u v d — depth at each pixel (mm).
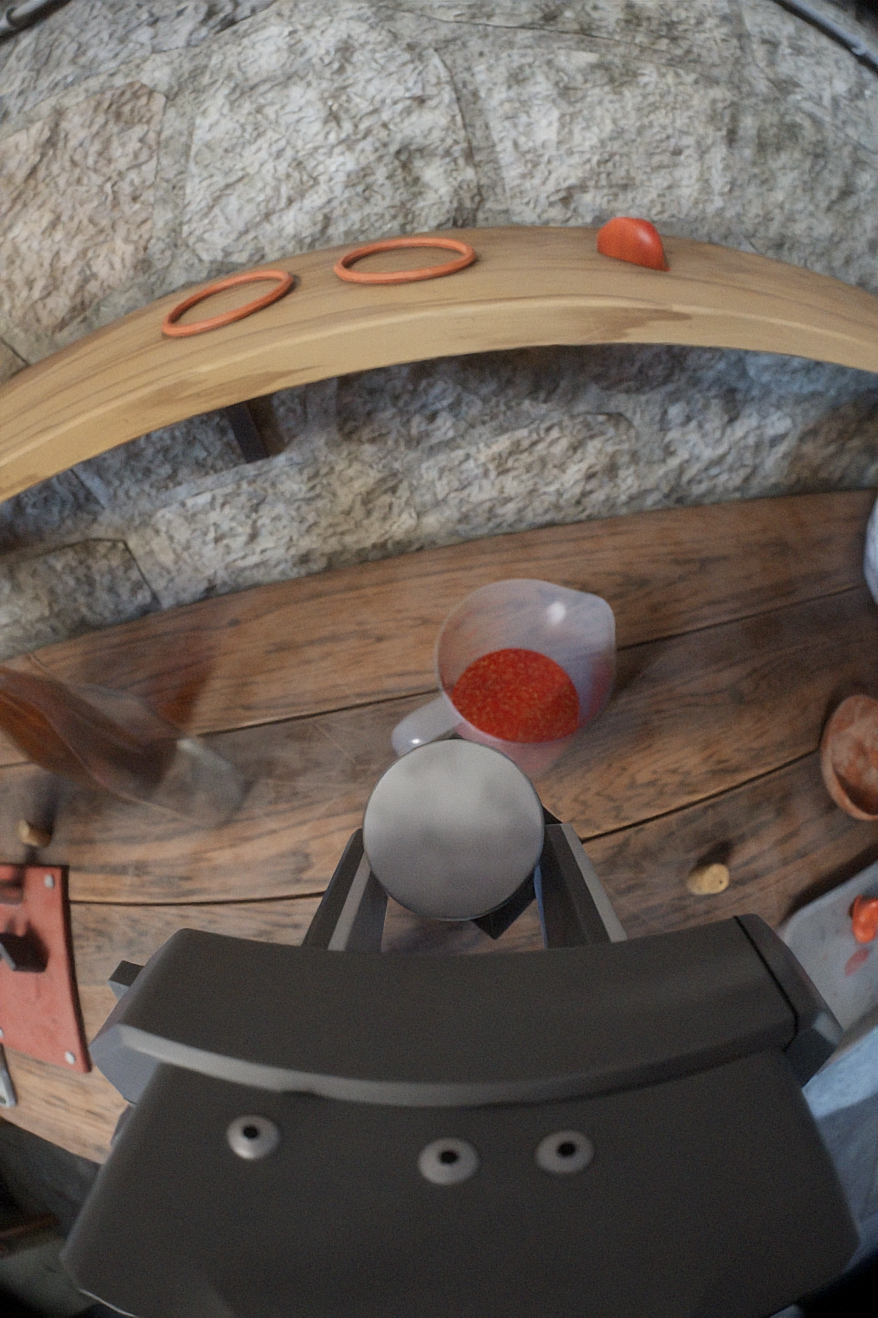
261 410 363
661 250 189
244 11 80
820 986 268
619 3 79
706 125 164
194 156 172
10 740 471
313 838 404
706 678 442
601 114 174
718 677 441
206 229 221
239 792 429
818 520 531
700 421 443
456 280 193
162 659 508
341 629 505
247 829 411
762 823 364
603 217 253
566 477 496
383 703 462
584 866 97
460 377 375
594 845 380
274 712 466
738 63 99
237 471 414
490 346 192
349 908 86
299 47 118
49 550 422
